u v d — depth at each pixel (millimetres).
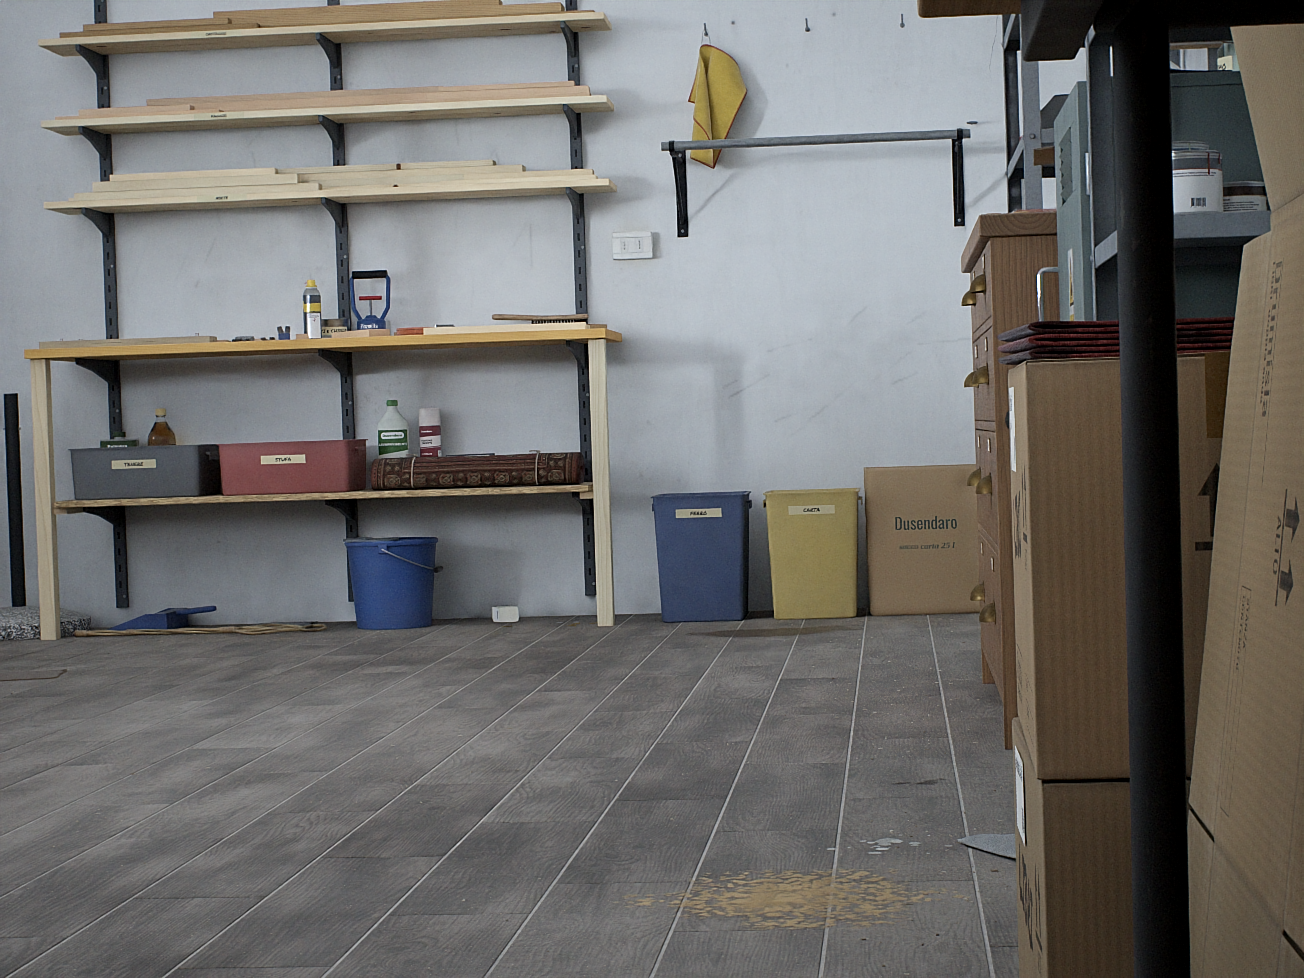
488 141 7775
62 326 7911
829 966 2685
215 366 7870
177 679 6127
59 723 5250
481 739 4750
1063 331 1890
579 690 5574
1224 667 1677
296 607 7868
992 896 3043
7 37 7899
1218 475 1826
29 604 7944
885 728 4716
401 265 7809
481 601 7816
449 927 2963
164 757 4632
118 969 2786
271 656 6684
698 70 7673
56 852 3596
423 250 7802
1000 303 4342
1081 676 1841
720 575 7354
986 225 4329
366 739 4807
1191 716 1833
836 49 7670
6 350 7930
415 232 7803
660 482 7755
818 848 3424
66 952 2888
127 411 7899
